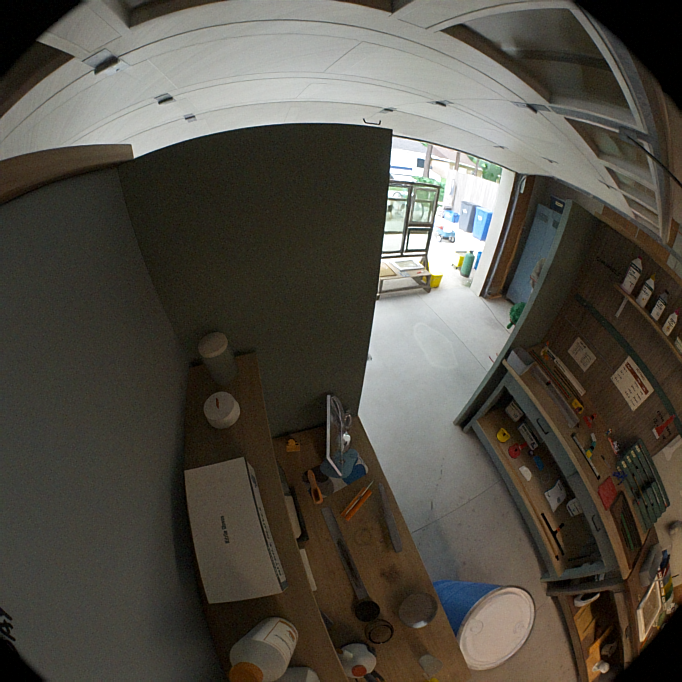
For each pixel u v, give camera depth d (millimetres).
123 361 309
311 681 136
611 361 872
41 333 135
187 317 557
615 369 842
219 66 329
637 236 1082
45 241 129
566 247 804
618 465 672
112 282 292
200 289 521
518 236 2842
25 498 68
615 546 384
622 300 721
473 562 1180
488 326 3011
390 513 781
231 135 314
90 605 68
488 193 5352
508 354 1364
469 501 1526
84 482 156
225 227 444
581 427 943
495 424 1722
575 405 1053
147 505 260
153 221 372
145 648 82
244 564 266
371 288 680
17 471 70
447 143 1594
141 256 403
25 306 110
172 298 507
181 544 298
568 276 996
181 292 507
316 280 610
